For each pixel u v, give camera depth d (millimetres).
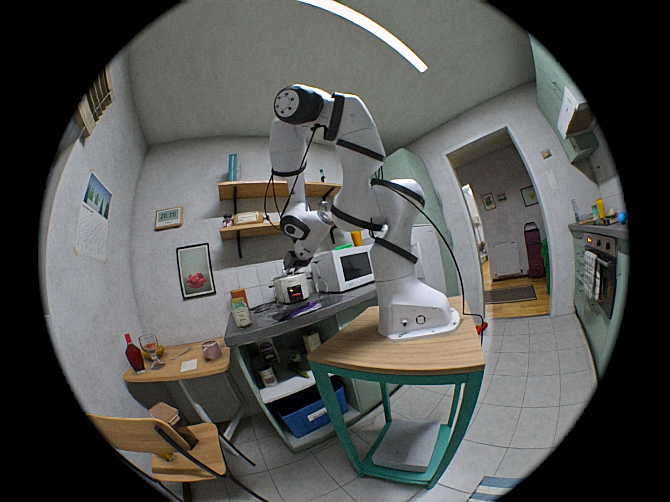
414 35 364
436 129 1502
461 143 1301
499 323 1184
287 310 711
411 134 1666
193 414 593
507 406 329
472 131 1143
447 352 229
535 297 1100
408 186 364
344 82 888
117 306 382
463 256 1614
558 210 554
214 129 989
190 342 793
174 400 551
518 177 1602
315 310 713
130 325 463
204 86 536
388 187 371
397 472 248
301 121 302
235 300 592
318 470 378
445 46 375
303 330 1242
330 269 1046
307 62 648
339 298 865
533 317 859
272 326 589
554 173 489
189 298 861
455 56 437
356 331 457
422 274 1078
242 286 1076
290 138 379
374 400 811
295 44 473
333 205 428
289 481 282
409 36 384
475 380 158
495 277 2335
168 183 835
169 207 841
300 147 411
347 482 281
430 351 255
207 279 952
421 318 335
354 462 317
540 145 520
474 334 239
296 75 749
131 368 285
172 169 851
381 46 523
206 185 1020
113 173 321
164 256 795
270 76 697
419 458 257
